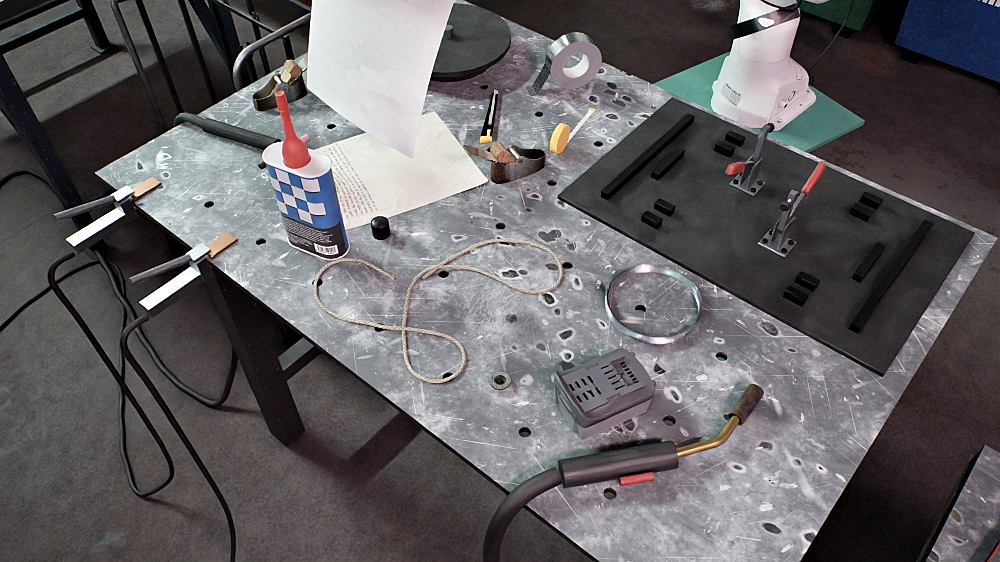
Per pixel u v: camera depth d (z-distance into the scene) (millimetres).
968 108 2826
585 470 936
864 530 1808
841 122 1636
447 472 1908
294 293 1158
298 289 1163
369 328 1116
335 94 1257
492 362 1076
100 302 2260
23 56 3069
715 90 1675
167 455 1692
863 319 1094
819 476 964
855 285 1152
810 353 1084
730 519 929
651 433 1004
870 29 3164
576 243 1221
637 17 3230
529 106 1447
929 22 2867
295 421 1931
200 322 2211
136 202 1286
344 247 1199
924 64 3004
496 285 1166
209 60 3045
